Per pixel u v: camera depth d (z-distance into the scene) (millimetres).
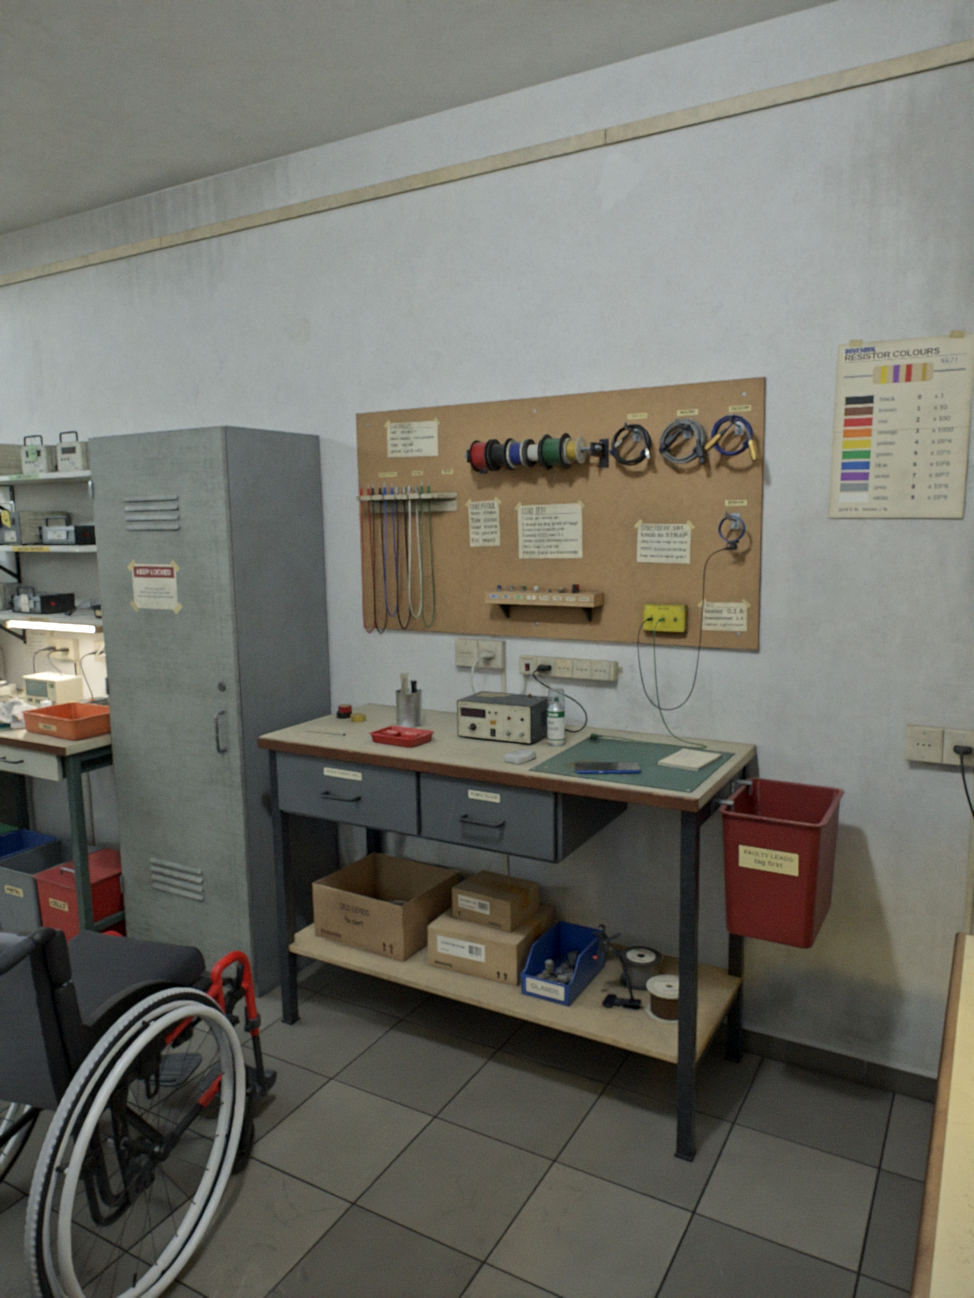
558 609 2667
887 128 2103
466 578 2810
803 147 2196
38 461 3493
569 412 2568
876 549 2234
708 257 2340
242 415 3199
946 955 2279
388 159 2770
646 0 2103
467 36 2247
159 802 2997
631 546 2529
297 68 2391
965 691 2178
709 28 2230
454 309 2726
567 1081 2458
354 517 3015
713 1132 2246
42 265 3593
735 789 2346
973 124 2020
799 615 2346
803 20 2160
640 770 2177
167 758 2949
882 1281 1804
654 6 2129
